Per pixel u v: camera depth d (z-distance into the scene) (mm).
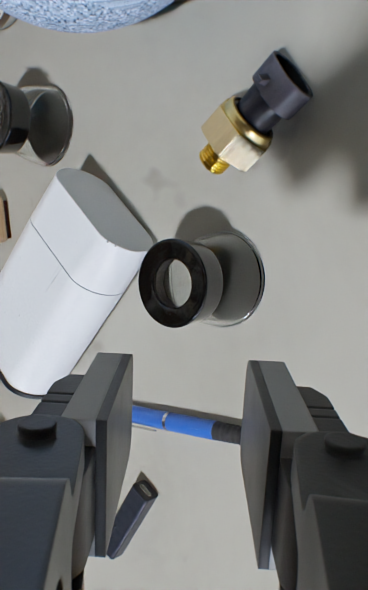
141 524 350
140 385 334
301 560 56
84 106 333
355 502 51
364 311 242
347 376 251
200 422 298
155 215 309
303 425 82
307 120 247
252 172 268
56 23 243
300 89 228
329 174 244
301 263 258
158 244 257
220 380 296
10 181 388
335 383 255
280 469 80
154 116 301
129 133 313
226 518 306
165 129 297
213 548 315
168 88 292
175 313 256
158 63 294
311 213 252
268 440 82
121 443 103
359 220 238
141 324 327
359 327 245
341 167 240
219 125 245
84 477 75
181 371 313
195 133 285
